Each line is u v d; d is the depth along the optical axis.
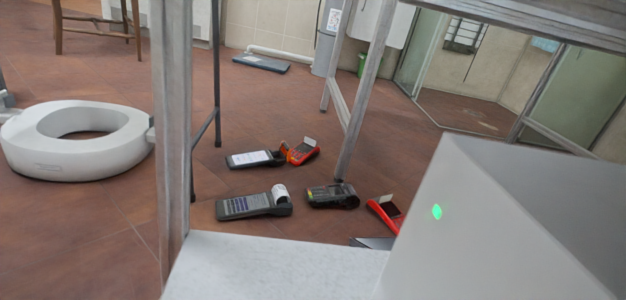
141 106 1.398
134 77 1.683
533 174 0.241
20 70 1.451
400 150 1.602
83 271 0.660
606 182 0.261
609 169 0.295
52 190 0.841
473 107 2.882
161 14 0.328
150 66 1.896
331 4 2.349
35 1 2.738
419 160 1.544
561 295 0.157
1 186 0.815
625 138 2.035
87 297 0.615
